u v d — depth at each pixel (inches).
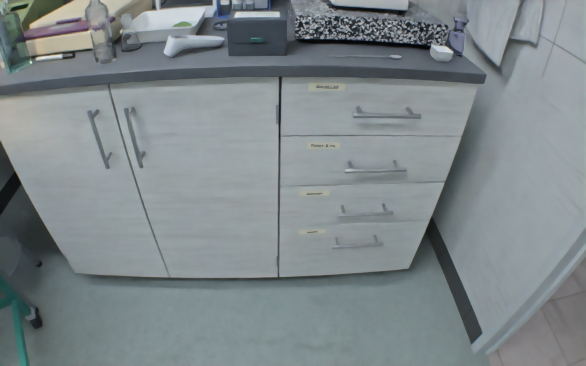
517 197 35.58
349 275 53.47
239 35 28.59
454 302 48.93
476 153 44.34
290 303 49.42
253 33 28.55
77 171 34.73
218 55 30.01
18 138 31.43
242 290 50.95
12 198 63.91
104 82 27.93
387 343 44.19
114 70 27.76
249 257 45.16
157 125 31.99
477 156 44.11
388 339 44.67
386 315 47.72
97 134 30.20
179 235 41.82
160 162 34.72
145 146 33.37
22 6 35.21
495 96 39.24
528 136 33.45
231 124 32.50
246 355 42.78
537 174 32.12
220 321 46.66
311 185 38.05
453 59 31.87
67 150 32.93
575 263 27.82
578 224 25.79
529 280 32.36
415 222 42.92
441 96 31.70
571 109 26.71
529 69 32.35
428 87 31.05
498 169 39.33
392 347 43.67
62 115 30.34
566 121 27.51
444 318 46.85
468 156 46.45
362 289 51.39
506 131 37.45
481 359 41.13
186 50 31.22
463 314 46.20
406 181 38.35
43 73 28.18
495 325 37.74
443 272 53.47
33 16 36.26
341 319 47.36
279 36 28.82
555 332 42.82
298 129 33.29
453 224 50.81
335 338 45.00
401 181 38.30
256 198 38.57
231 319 47.00
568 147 27.42
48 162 33.69
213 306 48.53
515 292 34.87
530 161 33.25
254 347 43.76
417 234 44.50
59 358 39.31
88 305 46.70
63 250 43.12
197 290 50.55
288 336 45.21
